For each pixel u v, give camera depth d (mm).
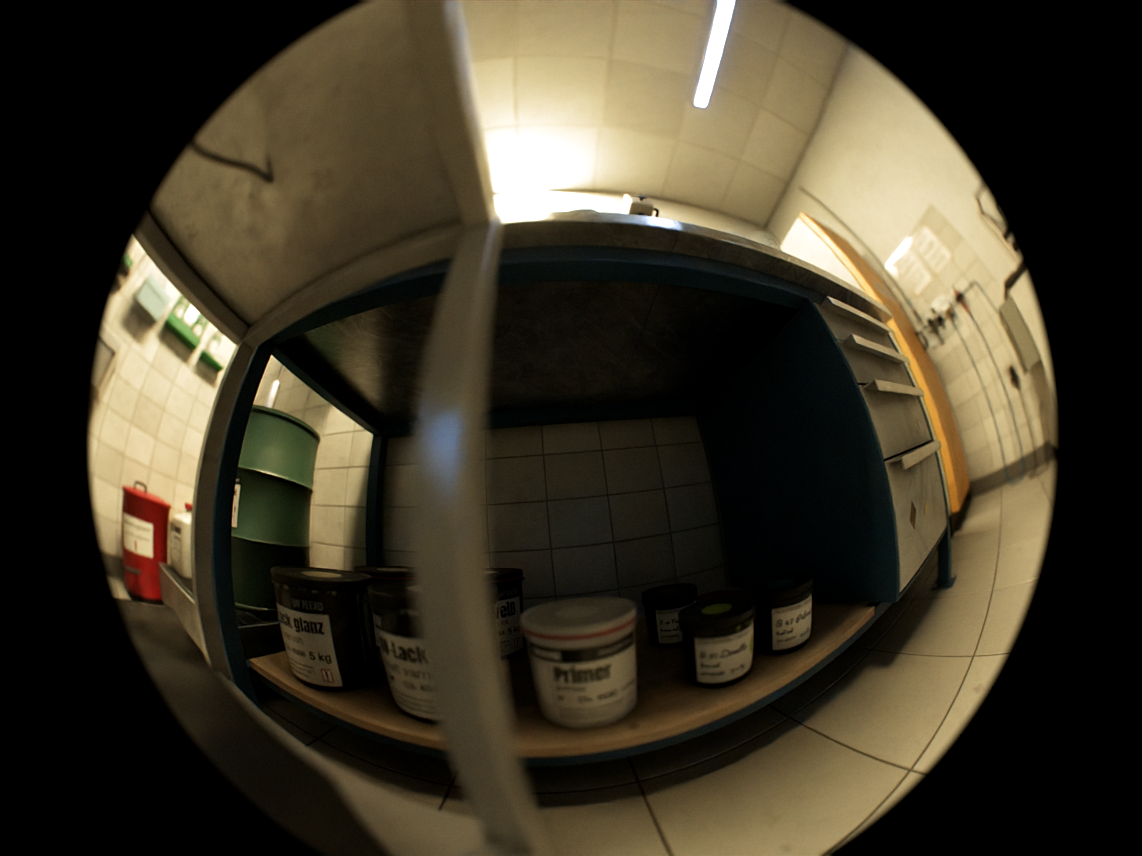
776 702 284
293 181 86
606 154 1408
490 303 188
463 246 186
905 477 272
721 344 652
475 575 113
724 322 568
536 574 801
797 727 185
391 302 371
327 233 162
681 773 192
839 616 286
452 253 221
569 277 395
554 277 392
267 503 432
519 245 367
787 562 522
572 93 882
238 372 197
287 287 193
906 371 401
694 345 656
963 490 340
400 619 253
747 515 707
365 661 277
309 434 629
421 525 113
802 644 263
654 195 1771
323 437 900
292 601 224
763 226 1898
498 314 508
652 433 987
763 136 958
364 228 179
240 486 369
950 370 511
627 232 358
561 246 374
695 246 377
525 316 525
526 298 479
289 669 190
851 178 676
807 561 454
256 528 381
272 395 621
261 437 449
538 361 676
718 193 1655
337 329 429
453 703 83
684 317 556
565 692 245
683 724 200
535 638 279
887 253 743
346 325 429
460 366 141
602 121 1121
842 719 135
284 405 937
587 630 267
